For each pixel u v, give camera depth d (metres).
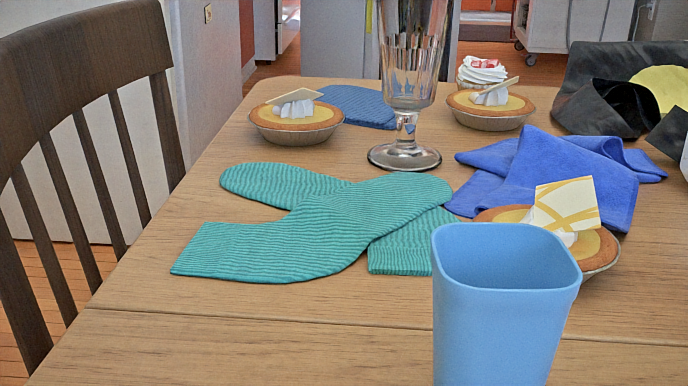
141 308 0.443
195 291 0.461
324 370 0.389
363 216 0.550
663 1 3.823
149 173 1.933
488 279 0.351
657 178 0.649
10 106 0.532
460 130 0.783
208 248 0.506
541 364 0.307
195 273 0.477
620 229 0.531
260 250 0.505
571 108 0.786
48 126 0.601
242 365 0.391
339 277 0.482
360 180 0.643
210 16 2.240
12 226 2.042
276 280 0.471
